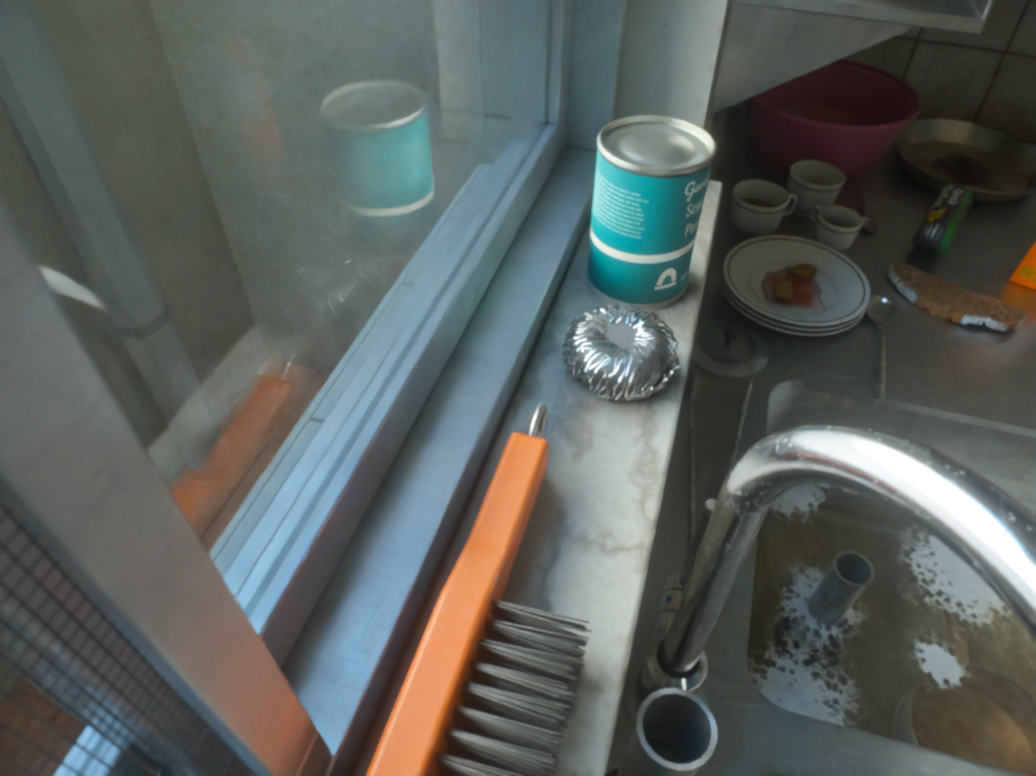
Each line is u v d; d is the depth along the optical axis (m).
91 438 0.121
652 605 0.633
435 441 0.385
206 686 0.175
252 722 0.203
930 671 0.747
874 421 0.840
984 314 0.896
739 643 0.608
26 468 0.109
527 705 0.273
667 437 0.416
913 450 0.242
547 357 0.463
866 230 1.042
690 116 0.593
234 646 0.184
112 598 0.136
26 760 1.353
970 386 0.826
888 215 1.085
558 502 0.384
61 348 0.111
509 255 0.505
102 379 0.122
